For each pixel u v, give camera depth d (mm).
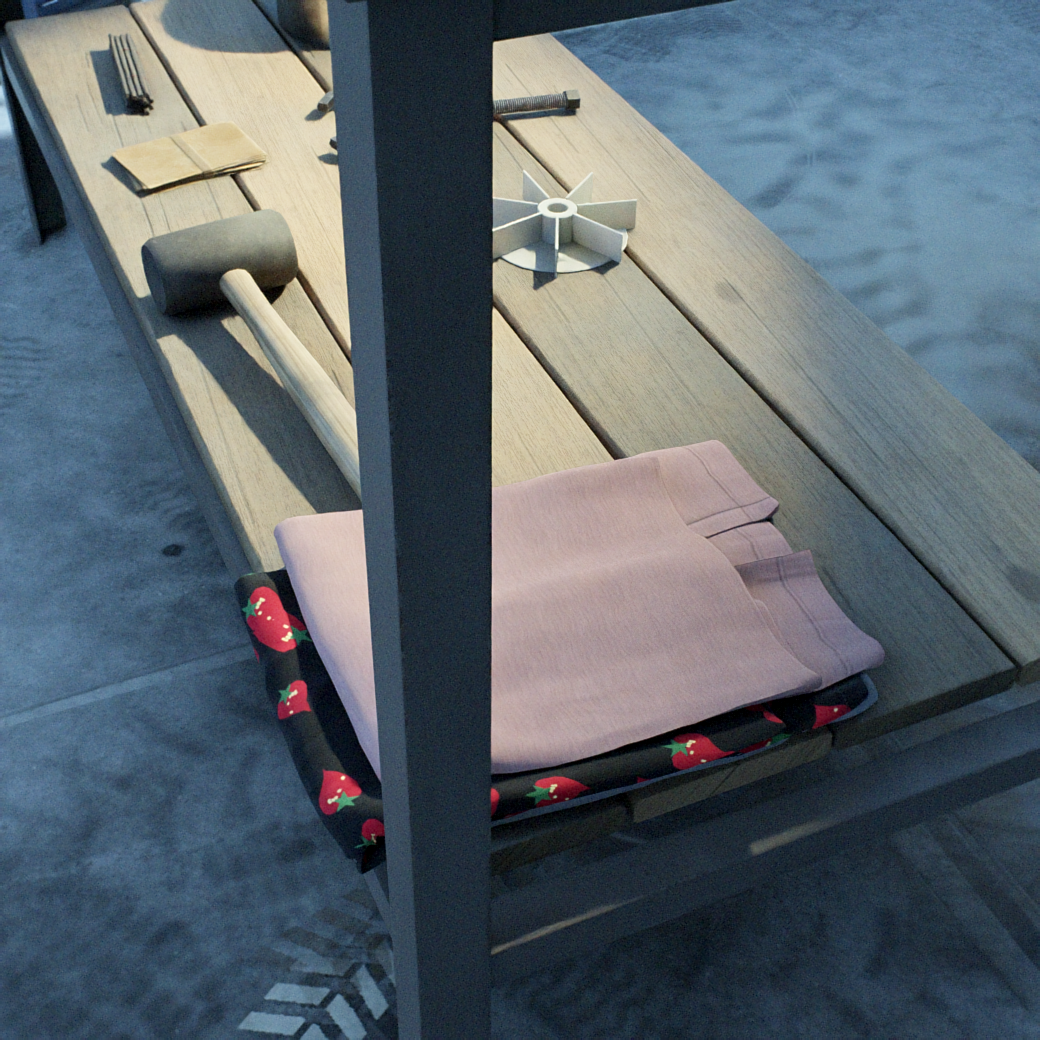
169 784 1140
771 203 1820
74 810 1121
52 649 1245
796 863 827
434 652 597
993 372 1559
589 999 1007
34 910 1055
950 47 2167
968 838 1114
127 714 1193
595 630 855
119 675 1224
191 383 1083
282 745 1171
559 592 869
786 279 1198
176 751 1165
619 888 786
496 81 1464
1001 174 1881
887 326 1619
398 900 729
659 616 864
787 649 867
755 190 1844
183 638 1257
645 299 1174
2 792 1133
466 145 464
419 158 460
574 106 1407
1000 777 864
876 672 876
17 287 1660
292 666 834
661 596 874
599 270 1205
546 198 1241
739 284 1192
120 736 1176
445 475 542
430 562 566
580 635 852
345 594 861
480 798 667
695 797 824
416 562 563
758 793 1140
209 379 1087
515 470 1013
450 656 602
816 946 1040
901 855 1099
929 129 1972
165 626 1267
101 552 1336
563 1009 1001
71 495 1394
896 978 1022
